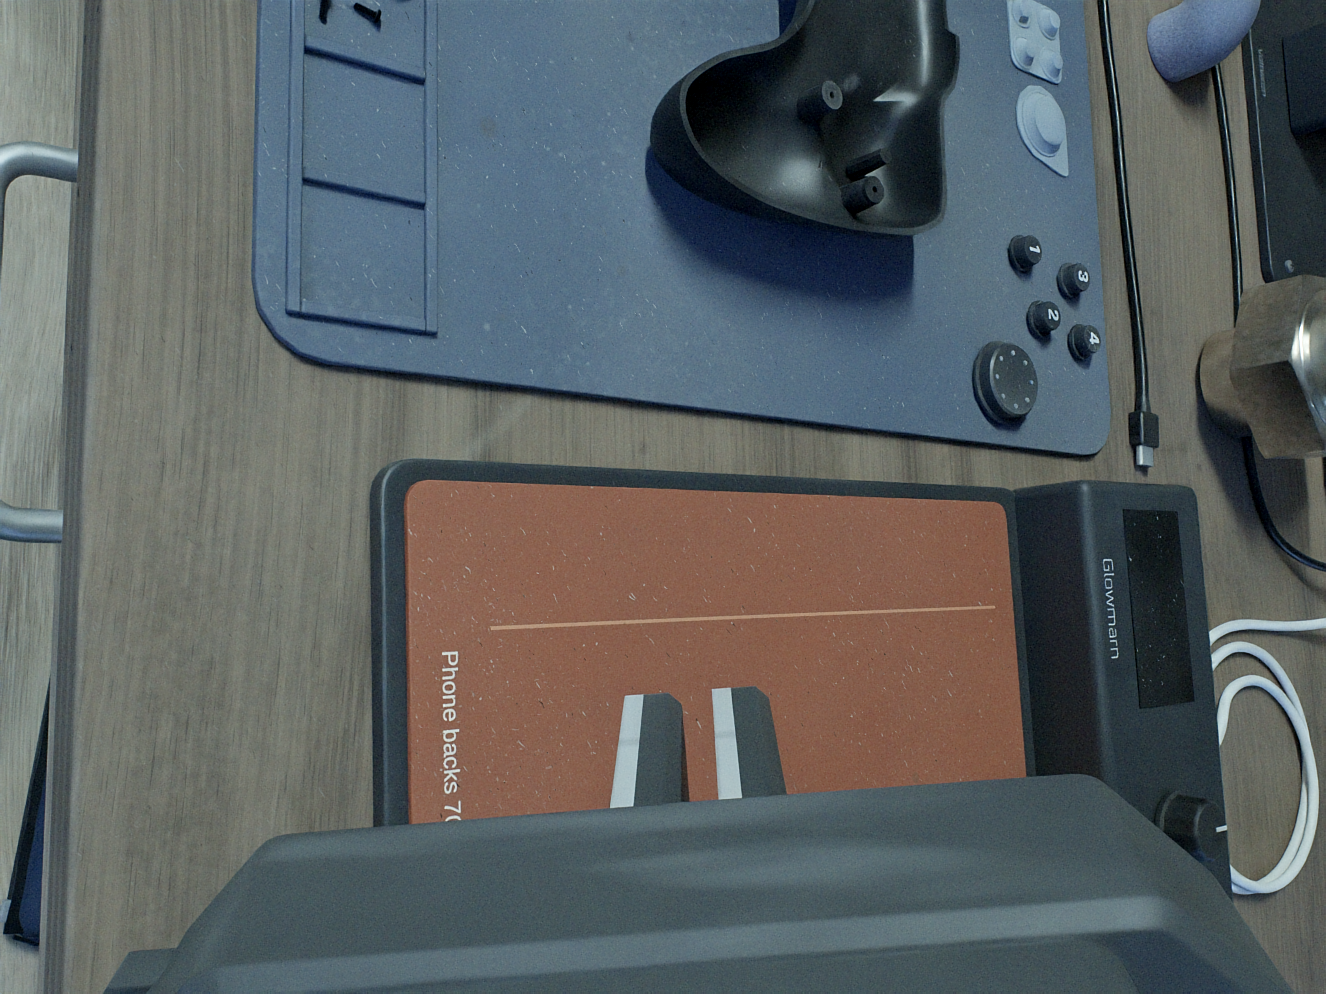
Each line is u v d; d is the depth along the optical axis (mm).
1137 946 116
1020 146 428
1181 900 120
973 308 403
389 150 281
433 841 134
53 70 791
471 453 288
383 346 274
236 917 124
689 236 332
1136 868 121
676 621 306
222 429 254
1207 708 403
